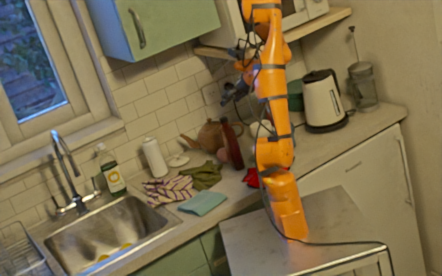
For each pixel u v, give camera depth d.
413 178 2.578
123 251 1.999
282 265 1.732
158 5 2.119
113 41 2.220
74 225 2.305
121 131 2.495
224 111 2.716
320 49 2.738
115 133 2.484
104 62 2.390
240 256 1.834
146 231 2.412
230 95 2.165
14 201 2.325
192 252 2.095
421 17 2.155
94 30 2.351
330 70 2.456
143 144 2.414
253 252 1.834
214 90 2.656
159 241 1.997
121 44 2.160
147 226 2.376
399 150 2.471
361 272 2.167
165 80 2.538
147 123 2.538
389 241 2.556
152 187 2.285
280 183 1.755
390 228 2.542
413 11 2.174
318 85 2.350
